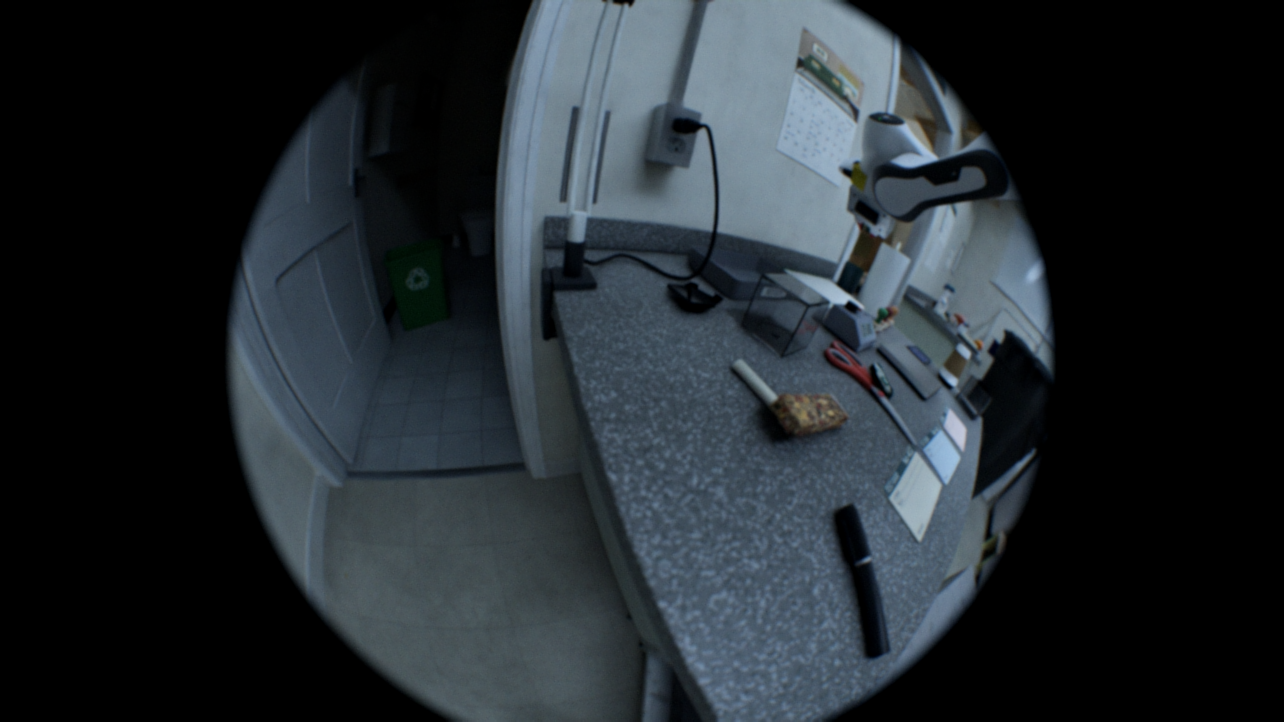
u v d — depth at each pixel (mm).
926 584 99
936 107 407
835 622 98
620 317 334
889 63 281
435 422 1044
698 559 140
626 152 425
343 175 568
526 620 565
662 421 224
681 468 192
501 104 1935
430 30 606
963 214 1022
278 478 307
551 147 377
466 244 2714
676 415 231
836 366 346
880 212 393
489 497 872
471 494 858
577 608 639
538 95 296
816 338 406
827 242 735
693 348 312
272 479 273
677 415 231
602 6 202
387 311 1445
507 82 1843
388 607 398
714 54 312
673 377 268
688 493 177
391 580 483
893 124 210
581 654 511
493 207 2421
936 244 1062
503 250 459
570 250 346
